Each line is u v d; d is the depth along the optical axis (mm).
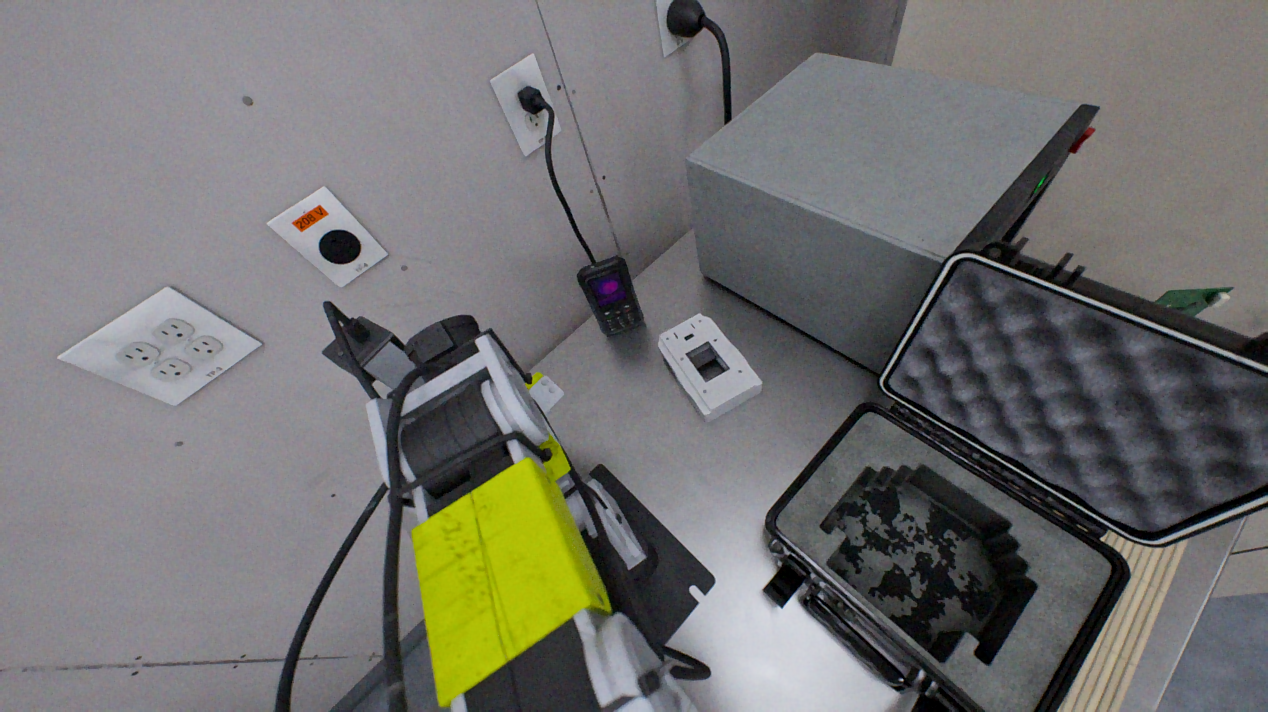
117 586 697
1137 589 368
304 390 735
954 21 579
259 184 556
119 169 472
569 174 867
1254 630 1051
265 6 481
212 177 524
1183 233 558
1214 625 1070
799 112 501
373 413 253
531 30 679
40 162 435
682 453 518
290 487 812
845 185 423
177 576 755
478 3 614
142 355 561
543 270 952
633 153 950
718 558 451
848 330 497
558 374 618
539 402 435
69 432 558
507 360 299
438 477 232
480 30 632
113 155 464
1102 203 596
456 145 693
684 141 1037
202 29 460
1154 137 519
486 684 166
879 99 483
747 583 433
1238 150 480
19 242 452
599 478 513
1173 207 548
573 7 703
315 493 856
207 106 491
